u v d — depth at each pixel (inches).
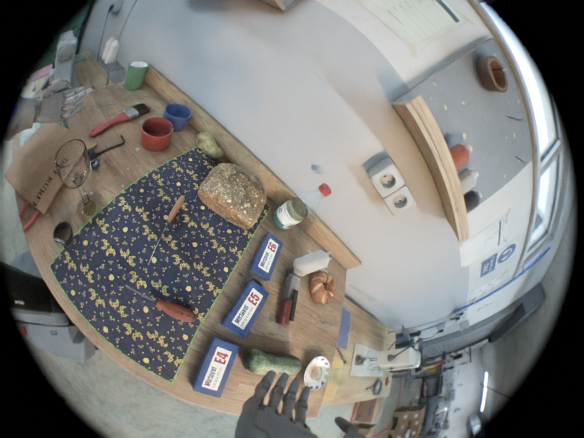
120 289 6.67
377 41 7.92
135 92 12.70
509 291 15.01
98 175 7.86
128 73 9.84
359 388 18.96
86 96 6.51
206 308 10.43
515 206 8.43
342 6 6.27
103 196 7.92
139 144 11.75
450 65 5.54
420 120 8.13
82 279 4.70
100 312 4.81
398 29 6.11
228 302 11.86
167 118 13.77
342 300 21.27
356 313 29.67
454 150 8.92
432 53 6.20
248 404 3.36
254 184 16.05
